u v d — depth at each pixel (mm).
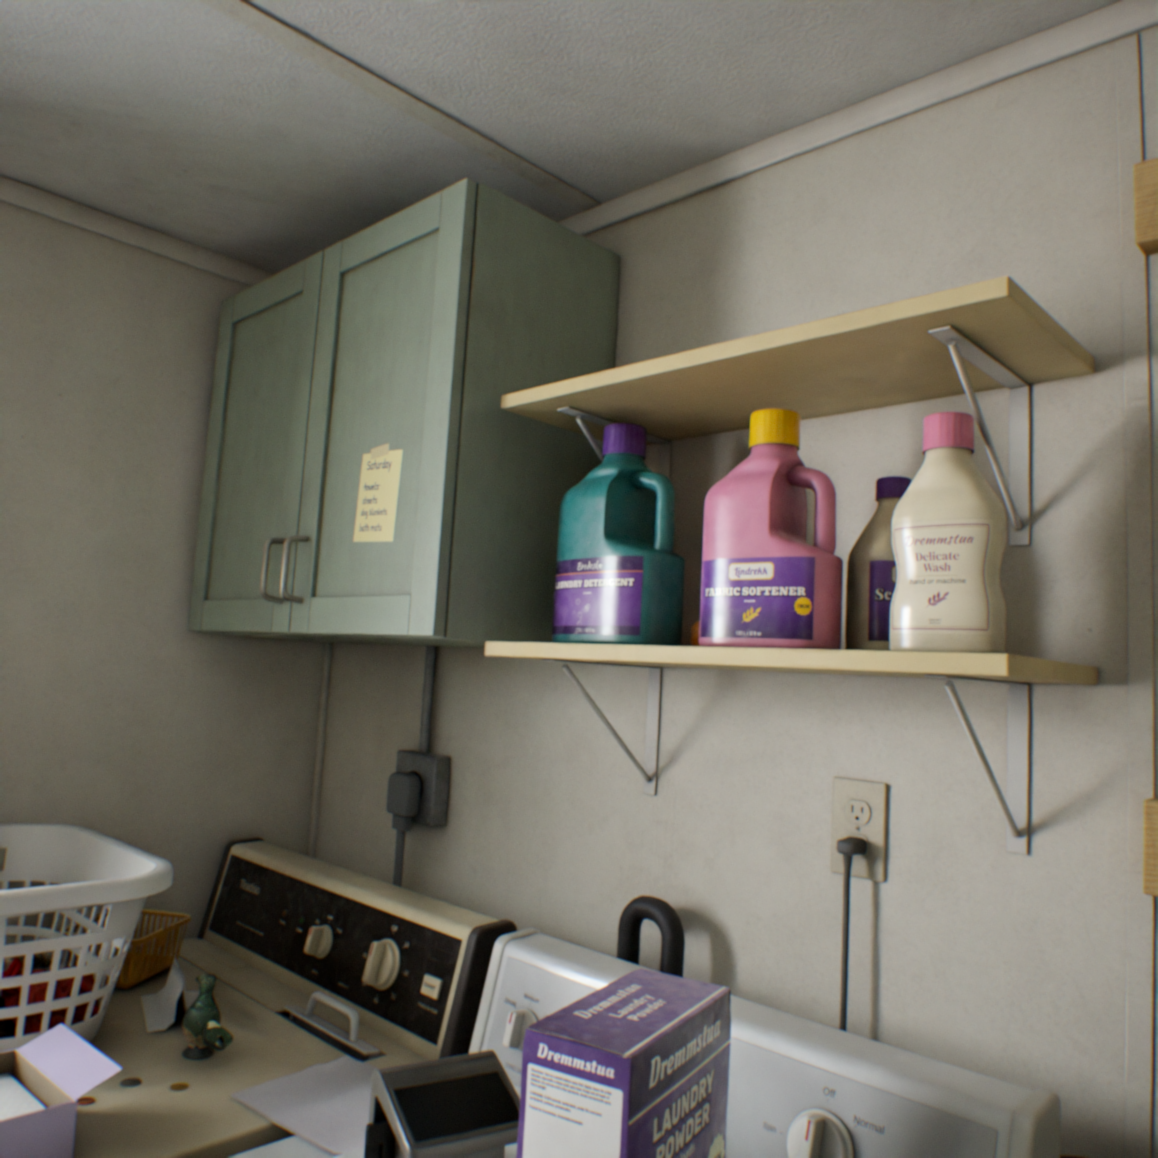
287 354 1617
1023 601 1038
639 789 1378
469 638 1275
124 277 1712
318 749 1953
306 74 1254
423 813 1656
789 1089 932
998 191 1109
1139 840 929
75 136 1432
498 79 1245
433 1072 924
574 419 1321
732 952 1239
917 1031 1060
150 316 1744
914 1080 865
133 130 1409
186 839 1758
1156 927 912
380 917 1426
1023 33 1092
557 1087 694
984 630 896
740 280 1359
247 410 1696
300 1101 1099
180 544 1772
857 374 1063
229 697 1830
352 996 1405
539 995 1177
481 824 1603
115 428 1693
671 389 1159
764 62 1178
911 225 1183
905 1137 847
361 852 1831
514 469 1345
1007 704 1036
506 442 1336
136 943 1433
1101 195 1027
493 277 1329
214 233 1750
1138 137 1004
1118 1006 926
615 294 1516
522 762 1552
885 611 1013
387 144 1418
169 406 1765
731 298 1367
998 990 1006
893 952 1091
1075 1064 946
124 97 1323
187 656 1774
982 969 1021
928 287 1158
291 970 1524
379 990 1371
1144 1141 893
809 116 1287
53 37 1194
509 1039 1148
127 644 1695
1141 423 972
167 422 1762
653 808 1356
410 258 1390
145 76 1272
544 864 1491
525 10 1109
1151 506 958
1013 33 1093
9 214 1576
